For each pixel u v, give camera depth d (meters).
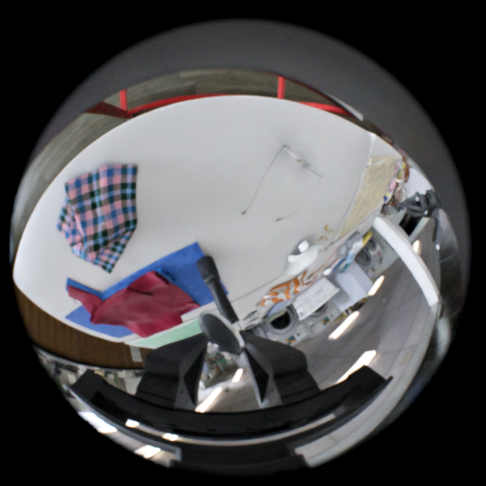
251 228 0.298
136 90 0.273
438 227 0.091
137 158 0.113
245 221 0.275
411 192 2.142
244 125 0.141
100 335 0.306
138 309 0.278
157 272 0.245
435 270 0.644
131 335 0.409
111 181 0.105
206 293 0.404
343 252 0.919
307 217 0.375
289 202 0.294
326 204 0.376
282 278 0.662
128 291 0.218
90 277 0.167
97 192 0.099
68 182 0.061
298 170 0.237
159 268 0.242
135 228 0.171
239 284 0.473
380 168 0.390
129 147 0.098
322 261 0.882
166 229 0.204
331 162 0.255
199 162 0.157
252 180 0.214
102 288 0.200
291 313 2.439
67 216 0.087
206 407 1.987
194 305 0.397
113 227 0.128
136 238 0.184
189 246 0.247
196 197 0.192
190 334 0.688
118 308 0.230
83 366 0.368
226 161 0.172
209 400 2.410
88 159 0.072
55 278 0.103
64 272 0.118
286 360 0.053
